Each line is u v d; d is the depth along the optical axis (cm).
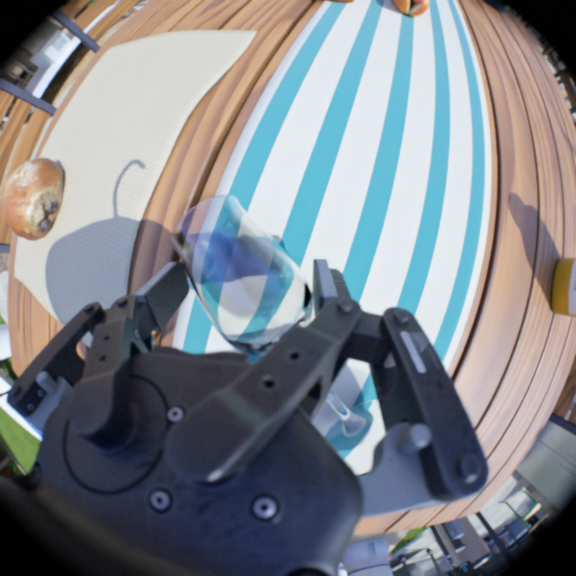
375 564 28.5
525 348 14.8
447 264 14.6
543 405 15.1
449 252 14.5
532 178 13.4
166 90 14.2
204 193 15.0
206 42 13.5
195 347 15.7
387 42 12.9
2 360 100.1
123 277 15.4
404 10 11.0
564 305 11.9
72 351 5.5
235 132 14.6
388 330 5.9
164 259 15.5
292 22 13.4
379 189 14.5
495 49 11.1
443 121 13.6
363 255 14.9
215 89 14.3
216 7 13.0
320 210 14.7
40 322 16.7
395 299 15.0
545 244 13.9
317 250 14.9
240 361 5.3
